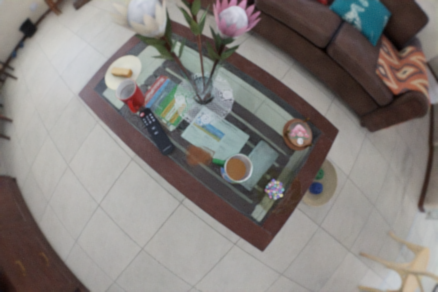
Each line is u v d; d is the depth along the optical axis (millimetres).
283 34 914
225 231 936
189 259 904
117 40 1146
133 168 985
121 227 925
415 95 481
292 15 716
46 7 1202
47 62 1134
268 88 614
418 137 1063
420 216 924
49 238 877
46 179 954
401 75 615
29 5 909
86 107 1046
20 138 1002
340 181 987
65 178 962
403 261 850
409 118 588
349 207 958
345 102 1081
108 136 1014
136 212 943
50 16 1295
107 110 593
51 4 1130
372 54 680
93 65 1106
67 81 1086
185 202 960
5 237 485
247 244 924
